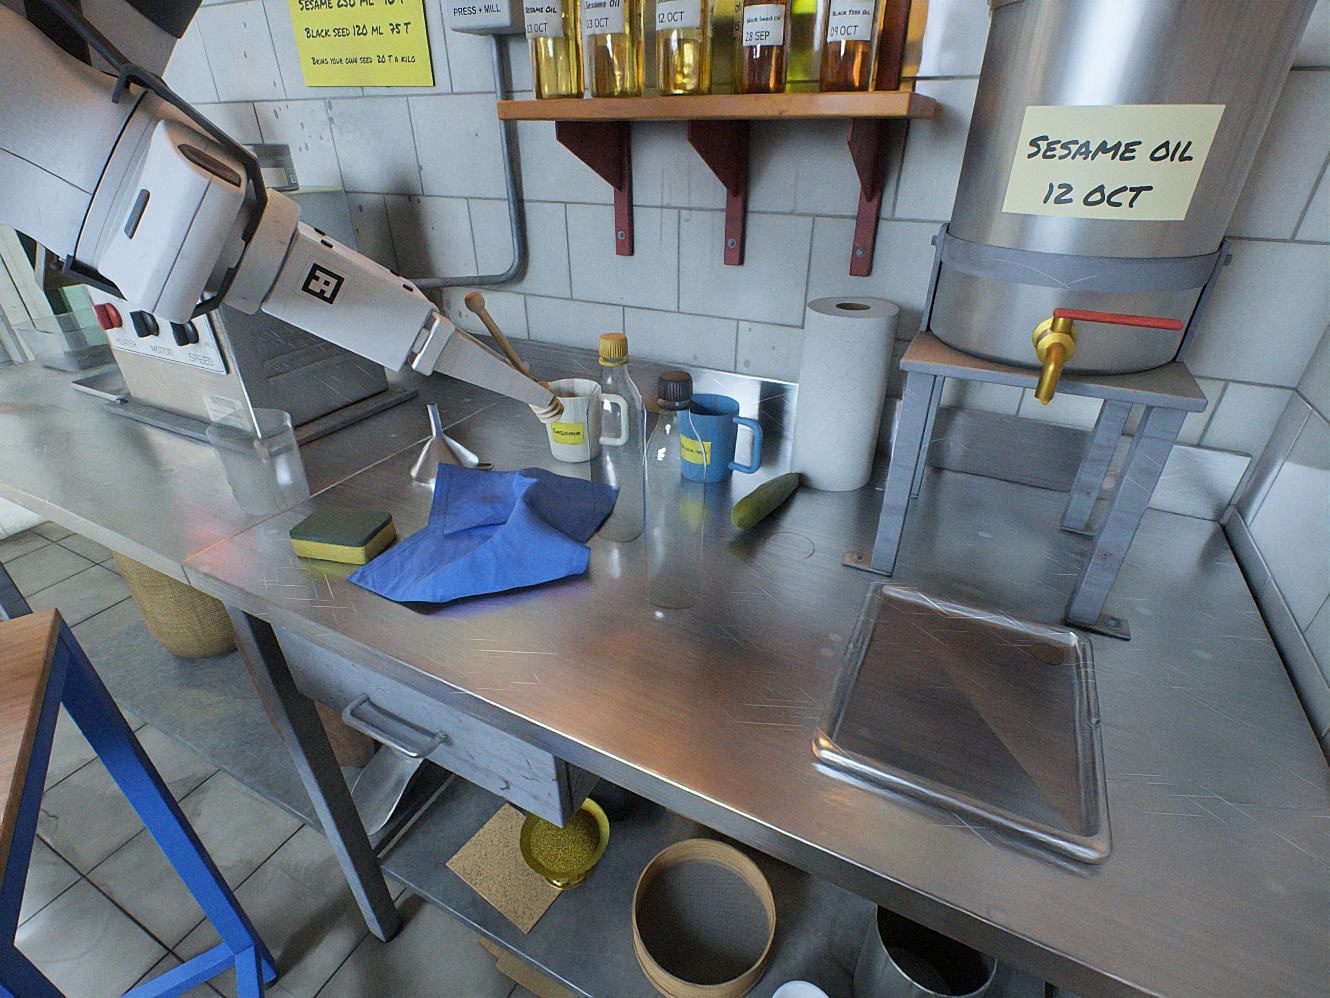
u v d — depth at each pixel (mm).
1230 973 365
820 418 815
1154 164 452
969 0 683
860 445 826
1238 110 437
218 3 1141
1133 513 555
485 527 775
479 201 1078
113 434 1023
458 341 391
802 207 853
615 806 1141
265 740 1331
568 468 915
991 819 436
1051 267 503
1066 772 475
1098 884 409
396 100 1063
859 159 702
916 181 780
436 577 650
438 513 799
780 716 528
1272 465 713
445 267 1176
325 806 968
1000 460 870
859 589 673
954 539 754
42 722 614
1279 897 401
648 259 987
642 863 1107
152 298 260
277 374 963
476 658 587
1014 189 505
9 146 252
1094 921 389
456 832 1156
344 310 347
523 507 711
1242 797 461
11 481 886
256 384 938
